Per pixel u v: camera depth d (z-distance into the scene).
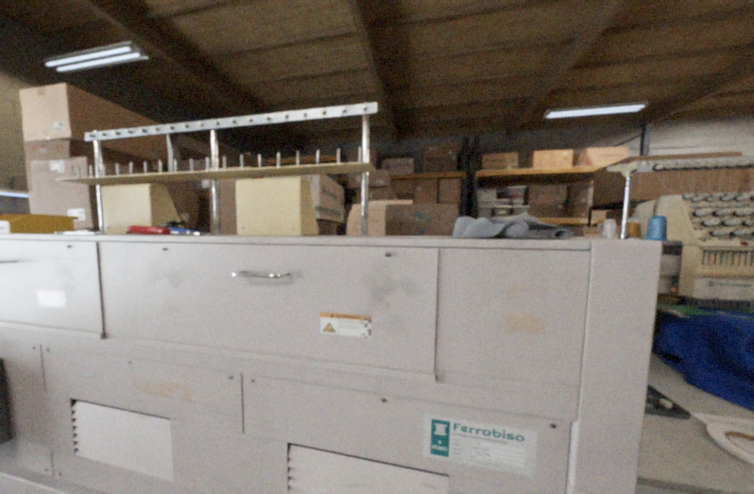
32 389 0.606
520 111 4.461
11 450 0.643
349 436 0.434
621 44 3.004
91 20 2.724
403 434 0.413
